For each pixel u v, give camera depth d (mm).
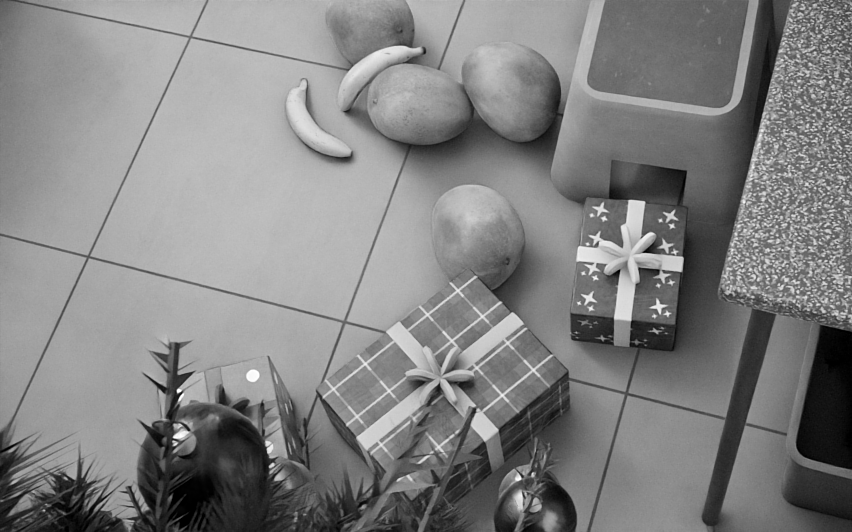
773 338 1885
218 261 2032
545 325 1930
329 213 2048
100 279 2040
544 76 1989
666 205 1892
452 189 1948
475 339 1791
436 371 1763
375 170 2072
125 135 2150
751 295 1113
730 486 1801
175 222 2070
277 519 491
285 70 2172
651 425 1849
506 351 1779
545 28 2154
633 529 1790
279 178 2084
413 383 1773
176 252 2047
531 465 1362
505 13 2175
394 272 1993
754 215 1143
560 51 2132
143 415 1936
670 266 1850
